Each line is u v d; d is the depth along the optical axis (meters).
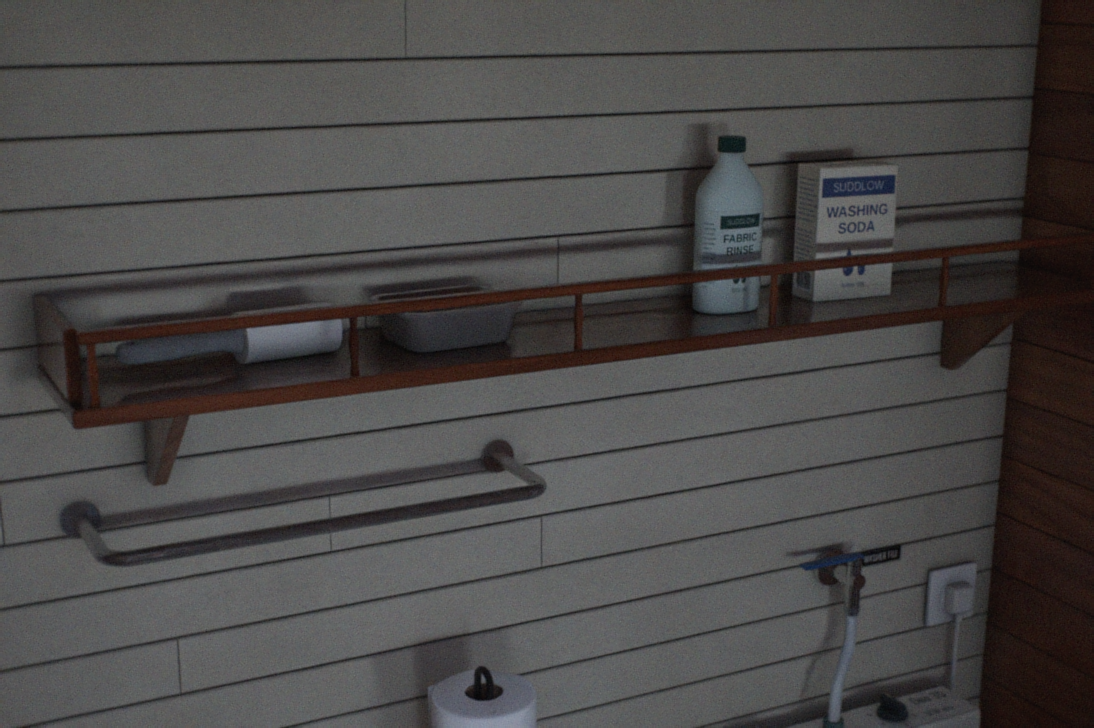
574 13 1.714
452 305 1.513
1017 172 2.081
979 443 2.171
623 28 1.747
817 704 2.146
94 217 1.522
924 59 1.961
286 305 1.638
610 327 1.697
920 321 1.802
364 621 1.775
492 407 1.786
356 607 1.766
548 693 1.923
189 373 1.492
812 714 2.146
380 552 1.763
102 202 1.522
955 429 2.143
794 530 2.049
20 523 1.560
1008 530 2.202
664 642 1.994
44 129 1.480
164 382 1.459
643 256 1.833
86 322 1.543
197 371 1.500
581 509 1.882
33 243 1.500
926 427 2.116
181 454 1.623
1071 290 1.914
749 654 2.064
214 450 1.639
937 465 2.143
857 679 2.170
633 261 1.828
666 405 1.901
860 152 1.948
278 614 1.721
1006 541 2.208
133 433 1.593
